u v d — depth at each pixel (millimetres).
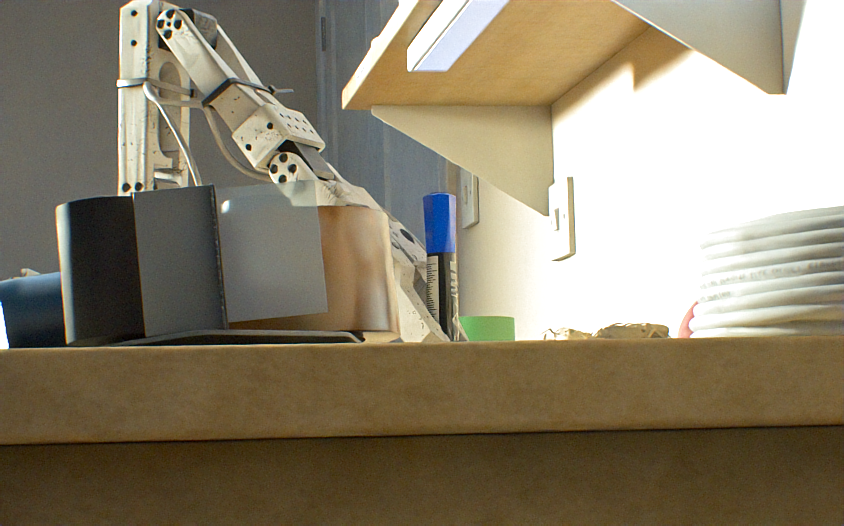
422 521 649
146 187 1289
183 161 1329
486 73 2032
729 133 1608
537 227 2316
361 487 647
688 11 1472
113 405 575
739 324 757
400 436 651
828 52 1389
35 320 748
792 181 1463
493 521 653
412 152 3285
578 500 659
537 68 2012
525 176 2222
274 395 584
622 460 663
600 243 2025
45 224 4433
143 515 634
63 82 4473
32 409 572
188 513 637
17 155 4439
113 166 4472
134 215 665
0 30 4462
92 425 574
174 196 660
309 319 718
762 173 1529
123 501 634
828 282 730
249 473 642
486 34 1840
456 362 594
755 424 610
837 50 1372
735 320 758
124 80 1299
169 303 655
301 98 4561
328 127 4440
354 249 735
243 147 1256
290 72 4563
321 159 1273
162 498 636
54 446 632
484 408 594
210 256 658
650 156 1839
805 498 672
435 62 1834
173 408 578
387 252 758
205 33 1307
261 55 4556
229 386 582
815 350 613
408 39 1854
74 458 633
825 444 675
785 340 612
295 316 717
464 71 2018
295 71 4565
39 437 571
